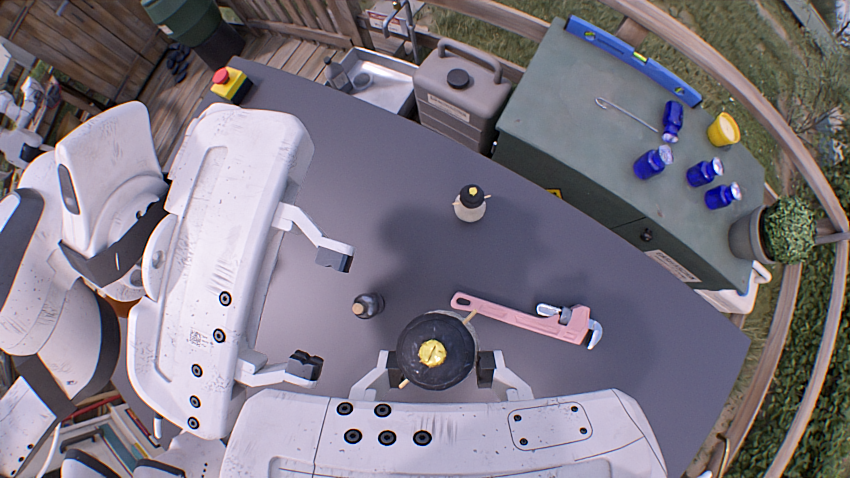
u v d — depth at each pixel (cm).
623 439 10.1
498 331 50.0
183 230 14.1
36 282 8.6
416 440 11.5
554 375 48.2
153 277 12.7
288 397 13.4
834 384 58.9
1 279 5.6
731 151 58.9
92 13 84.8
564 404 12.6
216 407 13.4
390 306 52.0
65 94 100.4
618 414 11.4
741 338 43.9
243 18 142.2
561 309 47.4
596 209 77.1
